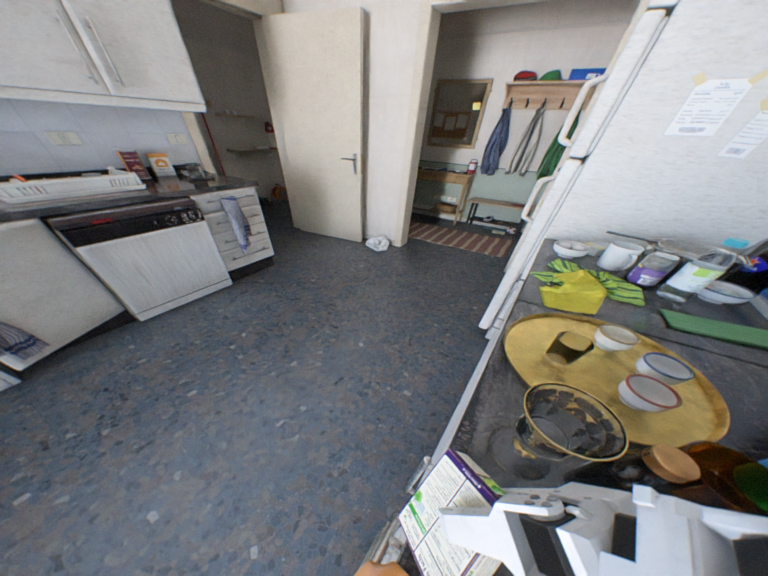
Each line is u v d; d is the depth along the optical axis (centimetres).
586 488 17.8
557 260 88.0
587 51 232.4
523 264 123.8
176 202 147.6
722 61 65.9
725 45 64.4
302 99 218.0
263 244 212.9
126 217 133.4
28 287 112.8
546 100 262.5
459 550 18.4
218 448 104.0
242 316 174.6
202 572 75.4
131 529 82.5
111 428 108.7
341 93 203.9
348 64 189.9
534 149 282.5
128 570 75.1
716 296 66.5
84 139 151.0
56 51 111.7
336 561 78.6
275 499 90.8
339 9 172.1
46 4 105.2
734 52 64.4
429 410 122.3
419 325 175.1
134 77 132.8
